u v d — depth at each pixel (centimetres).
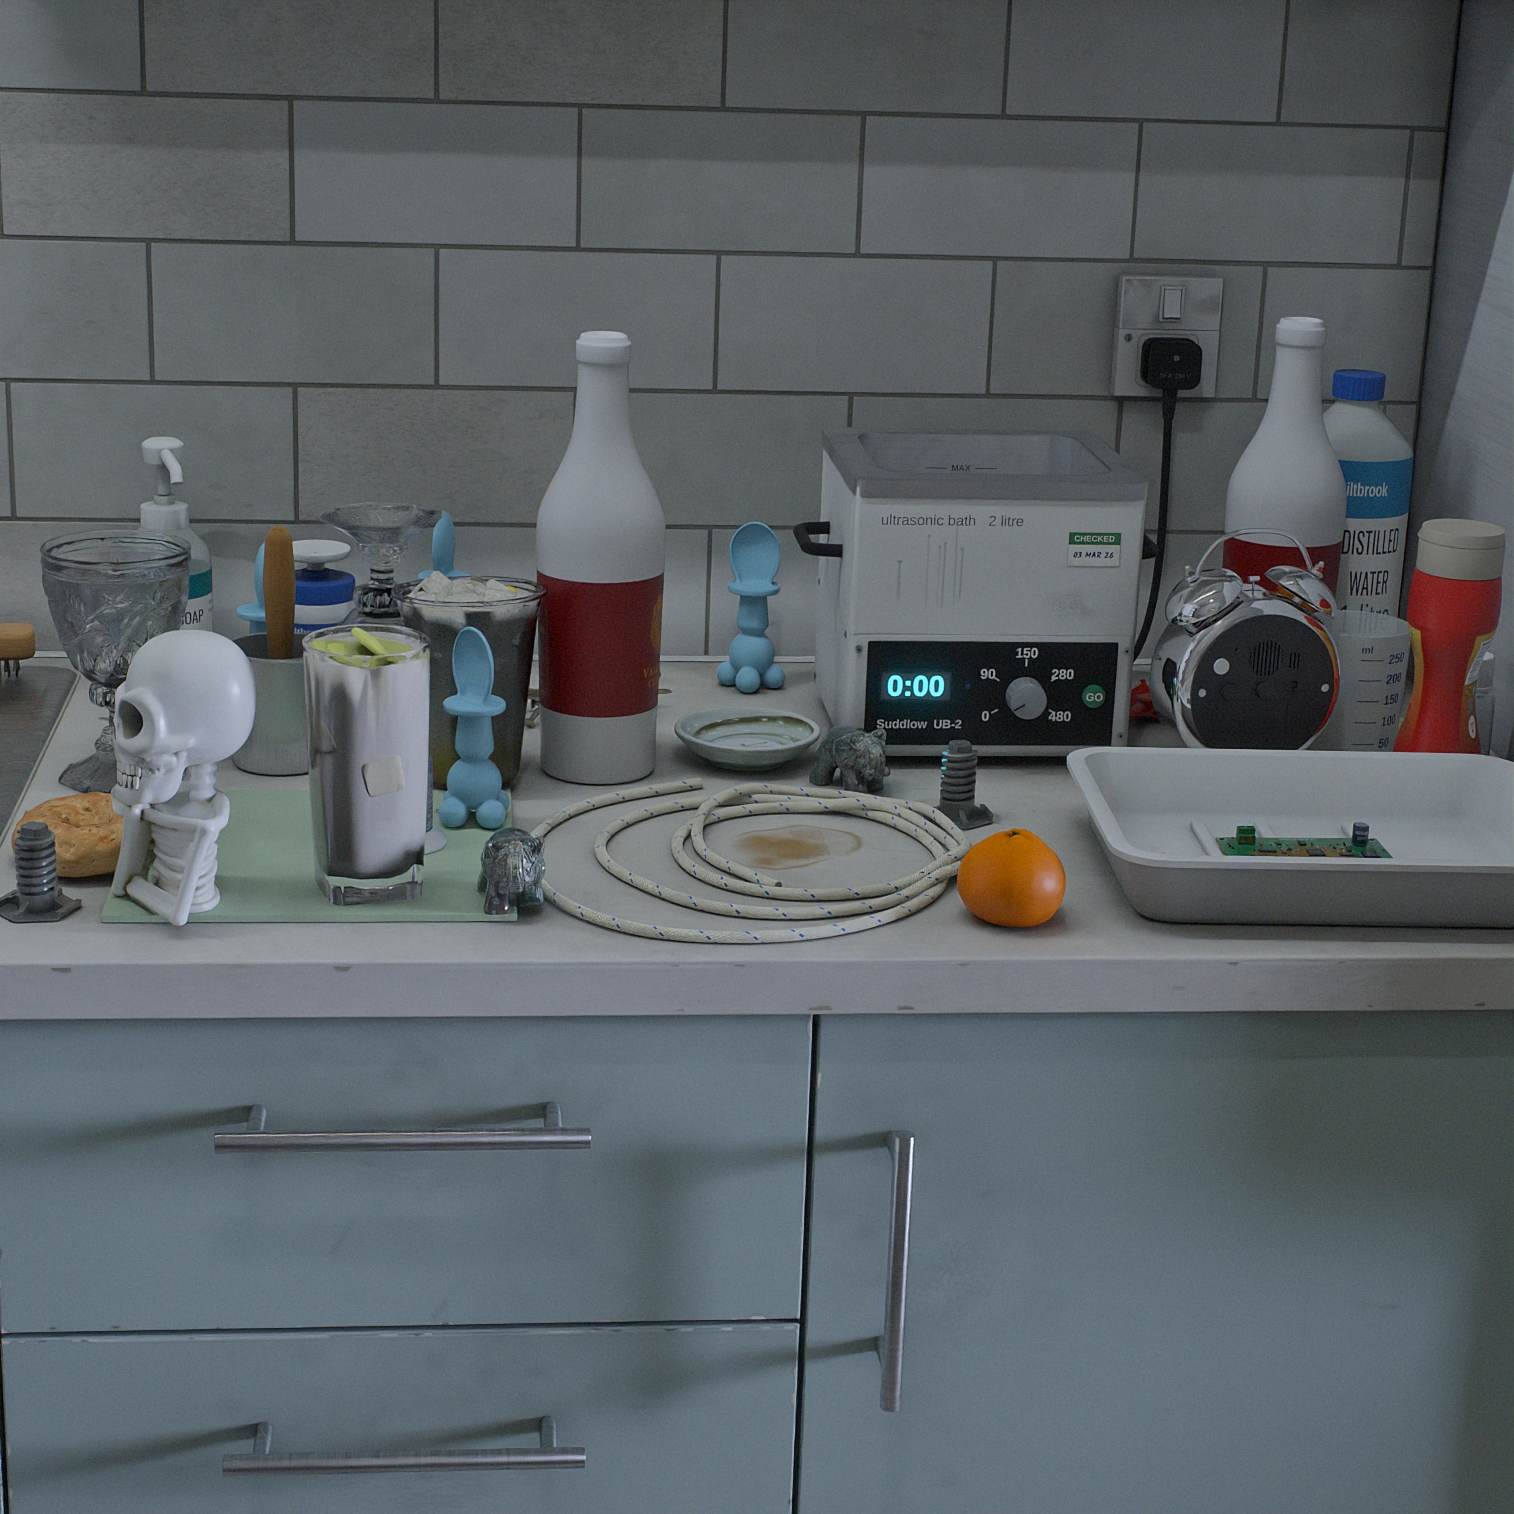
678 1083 156.9
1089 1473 166.9
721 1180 158.9
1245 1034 159.4
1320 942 158.3
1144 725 198.6
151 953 150.7
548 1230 158.7
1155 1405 166.0
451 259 200.5
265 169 197.4
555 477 178.1
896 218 202.8
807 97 199.6
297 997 151.0
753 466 207.1
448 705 168.9
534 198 199.8
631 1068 156.3
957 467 196.9
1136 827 175.9
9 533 203.1
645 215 200.9
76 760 182.6
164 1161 155.2
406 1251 158.2
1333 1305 165.2
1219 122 203.2
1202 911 159.6
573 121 198.5
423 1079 155.3
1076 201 203.7
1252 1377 166.1
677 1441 163.5
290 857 164.7
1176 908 159.5
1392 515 201.1
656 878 164.8
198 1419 160.0
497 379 203.4
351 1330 159.6
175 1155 155.1
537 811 175.8
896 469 196.5
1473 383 200.1
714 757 183.7
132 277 198.7
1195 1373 165.6
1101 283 205.6
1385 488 200.0
